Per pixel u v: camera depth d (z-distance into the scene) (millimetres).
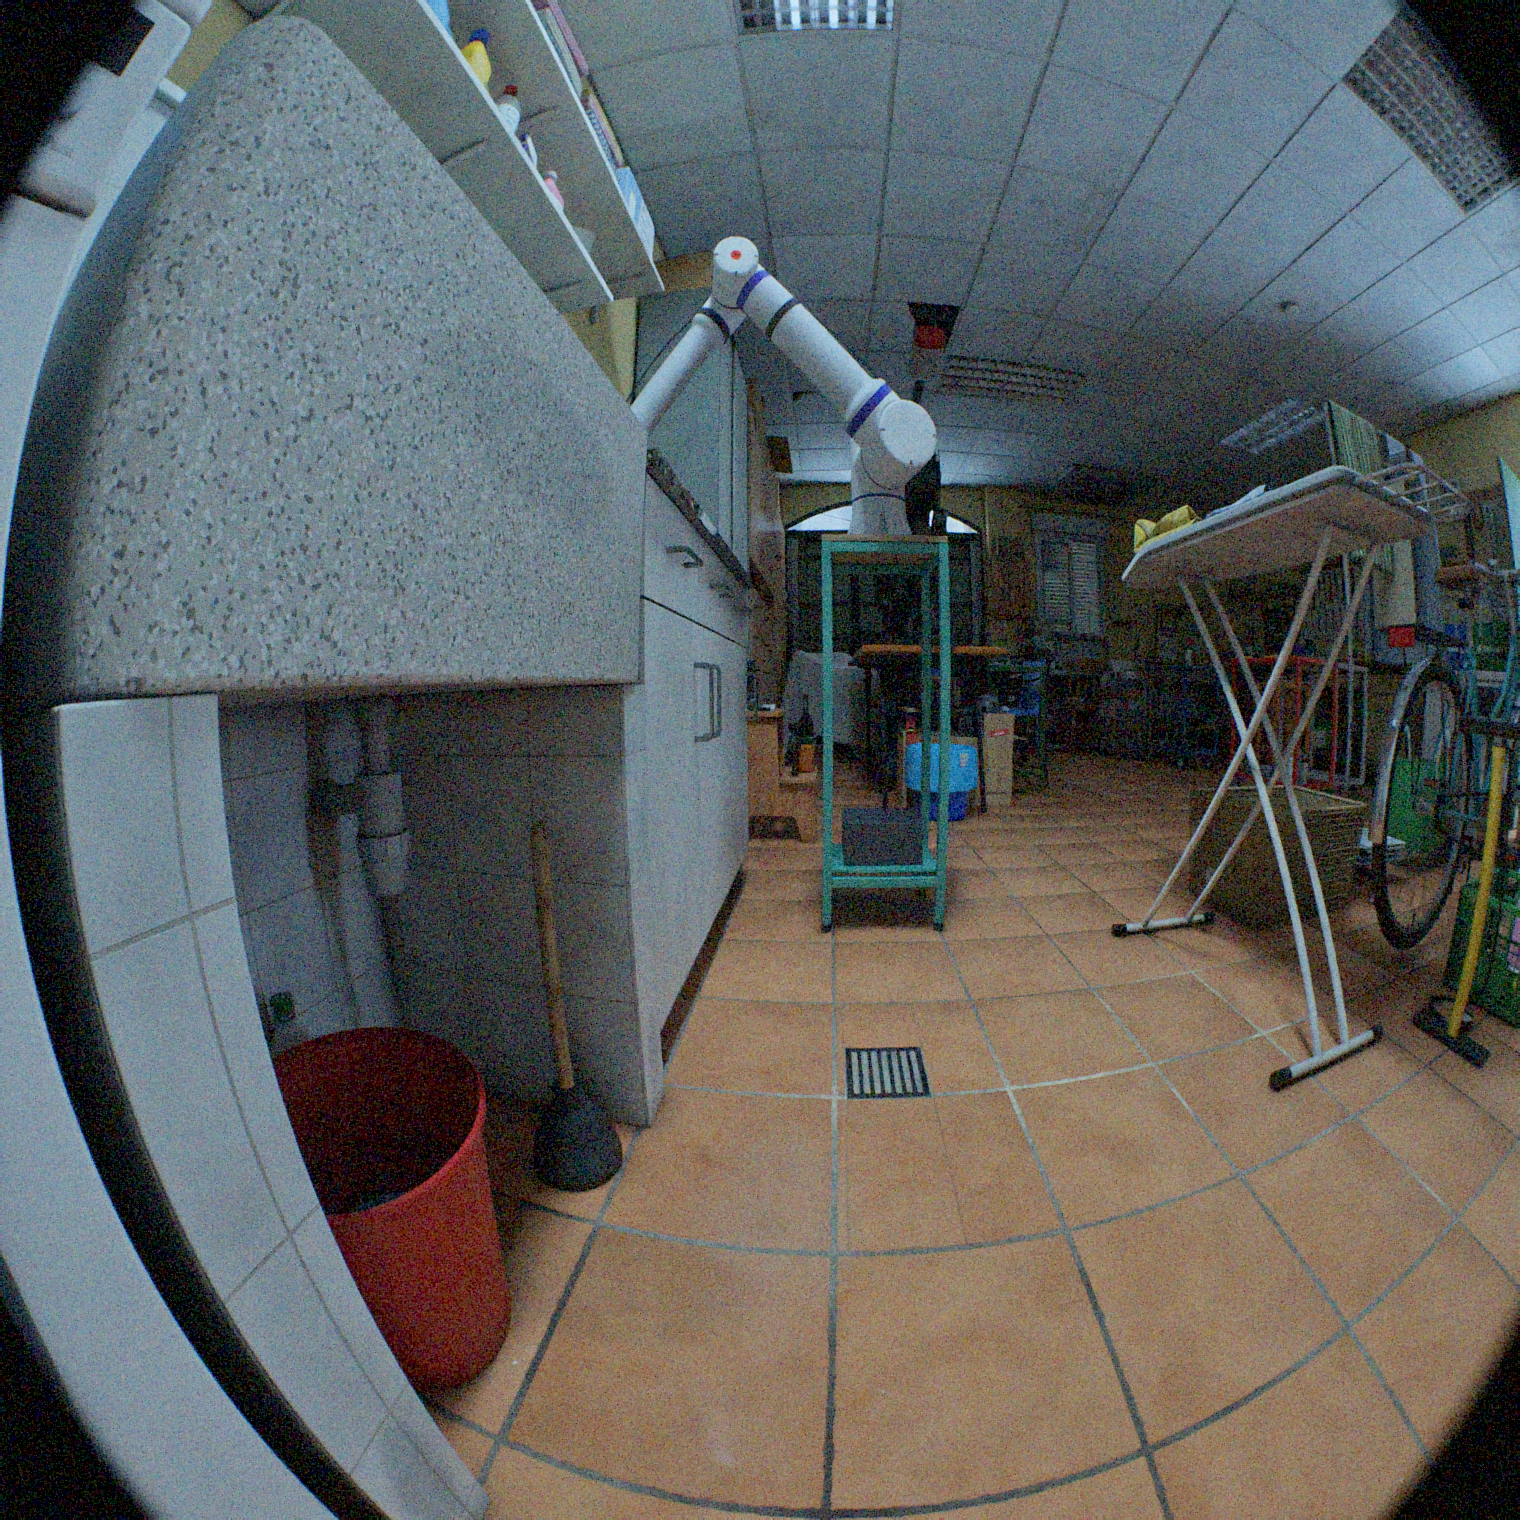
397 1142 489
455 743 754
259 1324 113
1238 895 1258
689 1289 499
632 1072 766
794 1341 434
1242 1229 405
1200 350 2631
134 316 80
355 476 237
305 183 138
